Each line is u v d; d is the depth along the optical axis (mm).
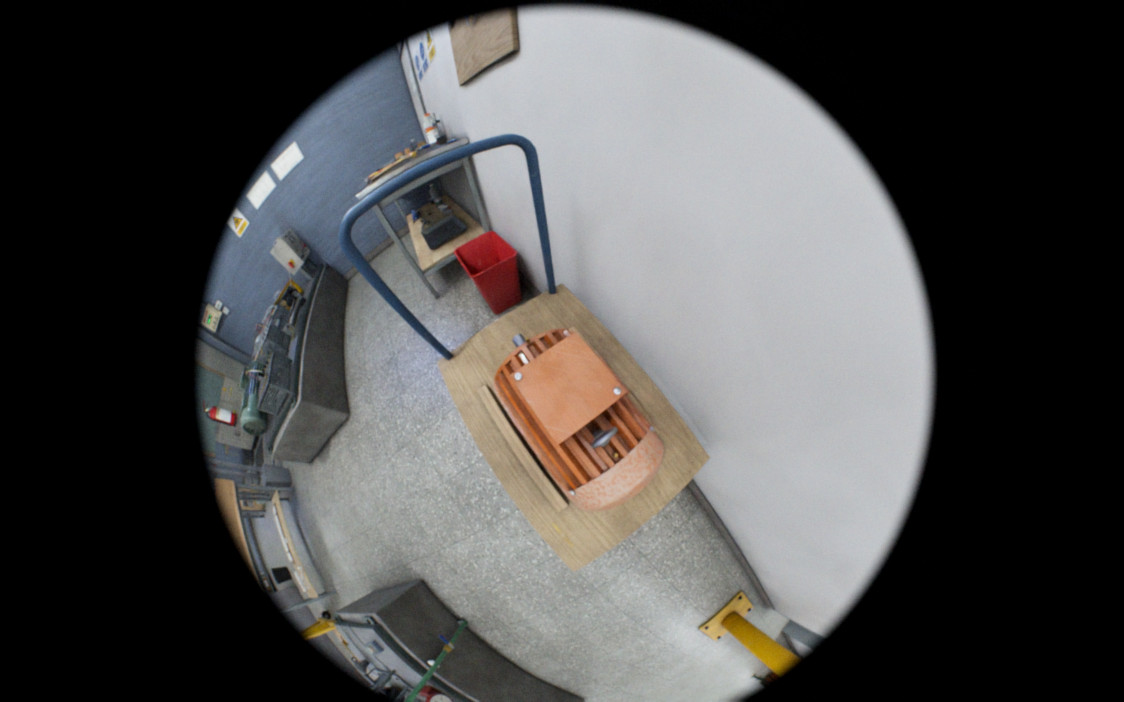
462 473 864
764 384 273
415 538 716
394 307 341
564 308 637
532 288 1125
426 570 646
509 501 826
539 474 458
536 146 331
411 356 1076
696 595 574
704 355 391
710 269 264
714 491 625
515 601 621
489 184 677
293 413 500
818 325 135
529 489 464
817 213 61
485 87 180
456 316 1161
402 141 694
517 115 257
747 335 267
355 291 1357
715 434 484
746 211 148
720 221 192
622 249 411
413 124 596
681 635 442
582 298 731
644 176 232
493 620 553
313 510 619
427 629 328
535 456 493
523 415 342
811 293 127
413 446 897
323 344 863
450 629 421
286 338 602
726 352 330
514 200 627
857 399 90
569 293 658
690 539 725
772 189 94
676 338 444
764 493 355
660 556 706
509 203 674
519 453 474
